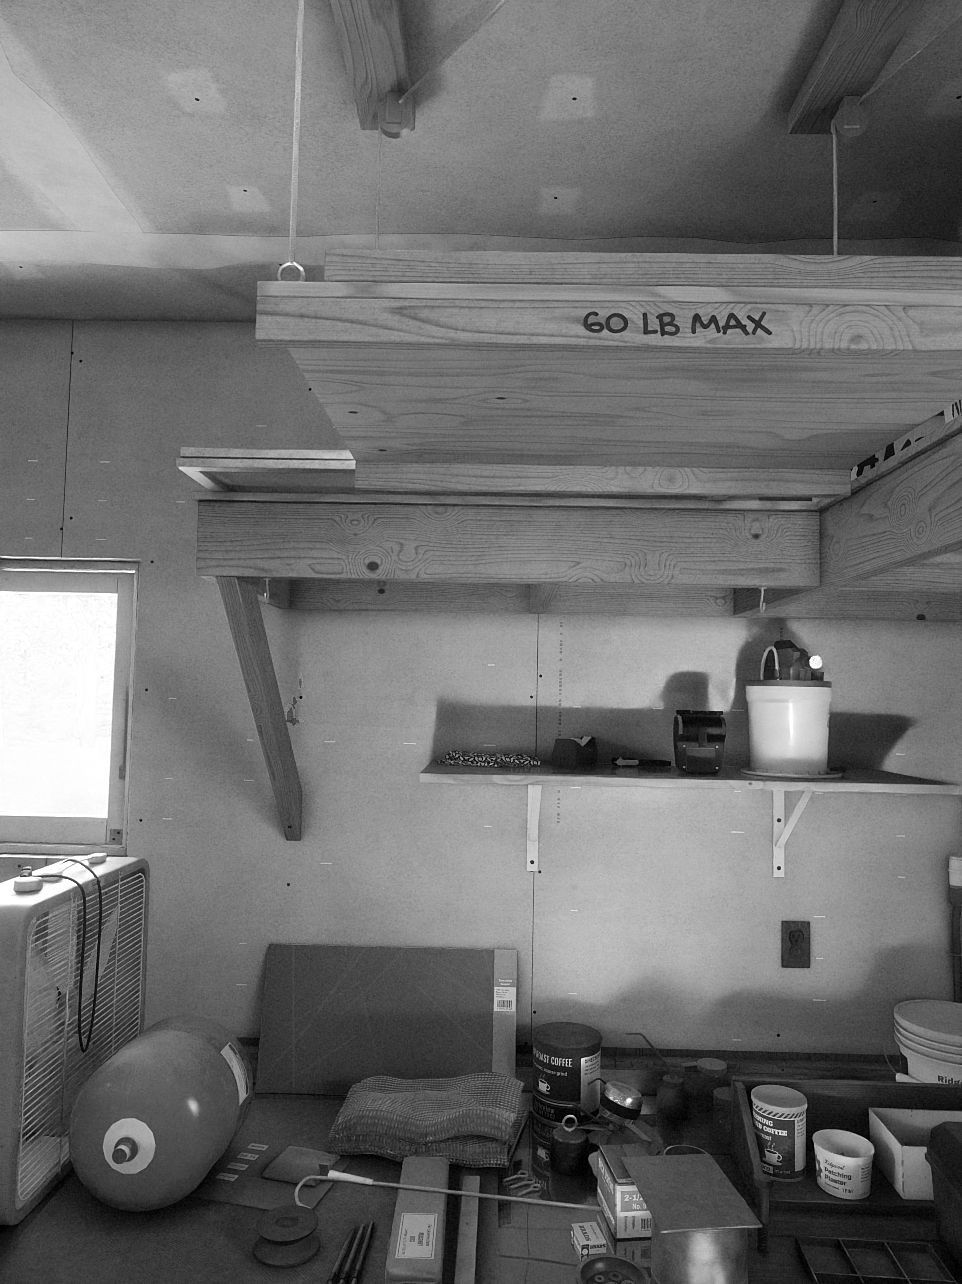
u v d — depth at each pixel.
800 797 2.234
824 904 2.217
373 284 0.794
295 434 2.312
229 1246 1.523
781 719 1.949
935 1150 1.600
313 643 2.278
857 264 0.788
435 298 0.793
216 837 2.252
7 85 1.431
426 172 1.647
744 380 0.979
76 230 1.883
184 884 2.246
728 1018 2.204
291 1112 2.013
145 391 2.326
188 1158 1.577
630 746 2.249
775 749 1.954
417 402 1.075
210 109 1.481
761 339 0.785
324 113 1.485
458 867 2.238
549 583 1.656
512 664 2.266
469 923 2.229
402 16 1.261
